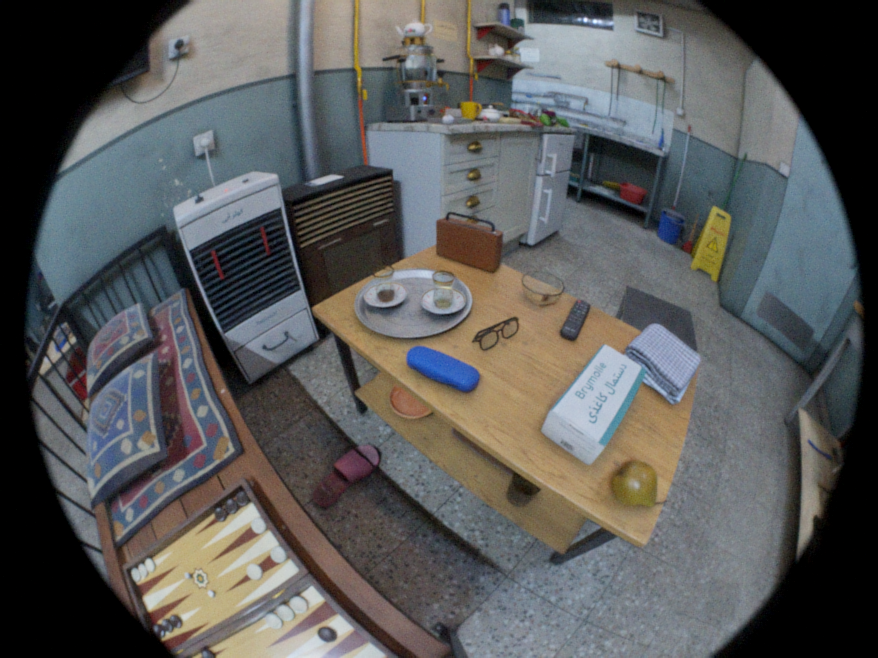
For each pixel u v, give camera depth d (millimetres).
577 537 773
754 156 1194
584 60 2413
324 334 1440
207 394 606
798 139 600
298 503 468
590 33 2082
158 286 917
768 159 896
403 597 652
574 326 746
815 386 690
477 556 754
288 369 1286
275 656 220
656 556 663
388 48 1125
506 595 654
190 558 314
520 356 693
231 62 653
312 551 395
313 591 335
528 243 2110
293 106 1011
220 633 208
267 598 293
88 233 516
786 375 1171
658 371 583
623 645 441
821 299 911
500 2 1295
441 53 1352
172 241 897
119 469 332
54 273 408
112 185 534
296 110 1034
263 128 972
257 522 404
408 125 1165
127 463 350
